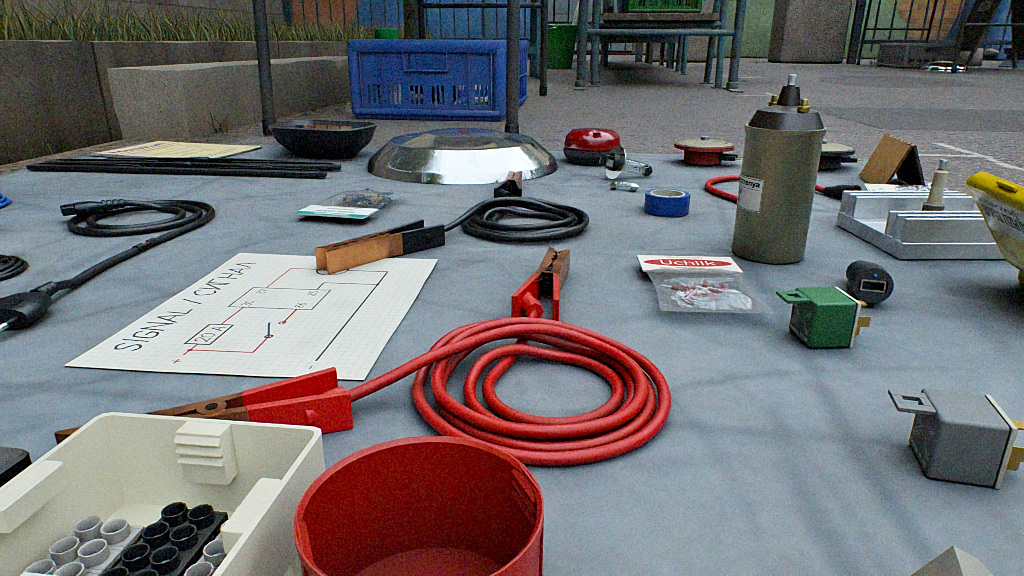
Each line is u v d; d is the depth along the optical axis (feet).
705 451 0.952
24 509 0.648
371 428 1.003
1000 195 1.418
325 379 1.045
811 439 0.979
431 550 0.754
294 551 0.691
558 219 2.124
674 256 1.717
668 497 0.854
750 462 0.928
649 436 0.959
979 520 0.815
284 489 0.660
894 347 1.279
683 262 1.670
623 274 1.677
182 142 3.691
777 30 18.947
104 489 0.789
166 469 0.799
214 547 0.690
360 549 0.716
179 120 3.942
